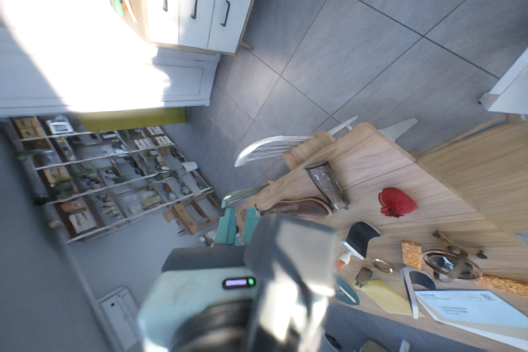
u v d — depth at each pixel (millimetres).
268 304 57
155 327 80
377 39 887
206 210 3914
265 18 1233
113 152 3515
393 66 893
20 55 1047
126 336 2293
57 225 2546
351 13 908
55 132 3357
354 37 946
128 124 2529
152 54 1392
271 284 57
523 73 321
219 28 1108
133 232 3169
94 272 2678
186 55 1536
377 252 611
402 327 1750
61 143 3353
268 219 58
